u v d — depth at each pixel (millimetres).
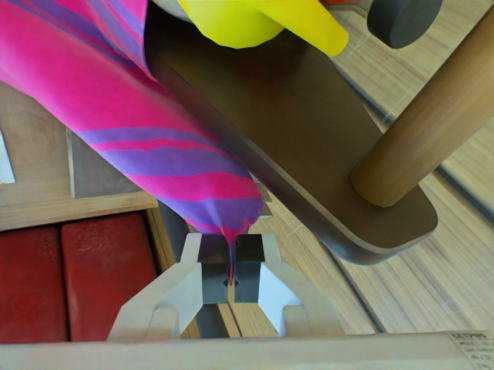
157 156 106
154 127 109
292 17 65
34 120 263
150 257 840
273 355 51
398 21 118
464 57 69
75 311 686
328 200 91
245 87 124
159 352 51
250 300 93
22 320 634
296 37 199
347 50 260
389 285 246
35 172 306
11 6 116
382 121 238
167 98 142
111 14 116
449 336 57
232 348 53
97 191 343
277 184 97
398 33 123
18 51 109
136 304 69
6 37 110
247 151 101
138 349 52
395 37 124
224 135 106
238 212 100
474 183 189
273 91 130
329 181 98
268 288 85
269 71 144
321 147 111
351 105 150
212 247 92
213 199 103
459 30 188
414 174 86
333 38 58
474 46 67
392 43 127
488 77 66
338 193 95
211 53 136
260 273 89
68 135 272
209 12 82
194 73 117
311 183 94
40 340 626
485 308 190
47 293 682
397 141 85
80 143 282
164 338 61
